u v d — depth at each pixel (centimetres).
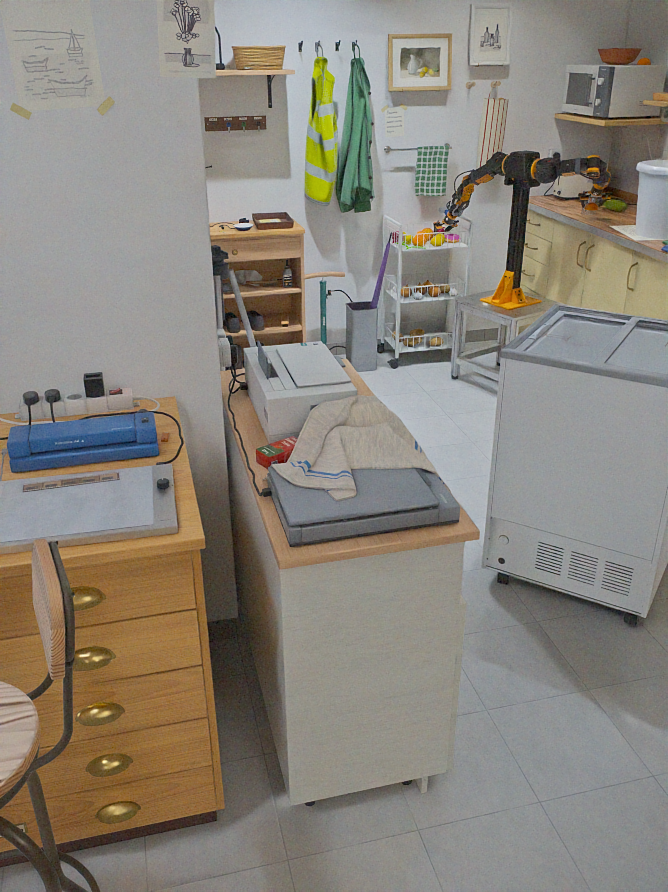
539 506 265.8
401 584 177.2
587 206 419.0
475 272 501.9
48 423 189.1
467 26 437.2
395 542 170.9
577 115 455.5
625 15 455.1
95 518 161.0
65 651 119.4
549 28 448.1
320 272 464.8
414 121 452.4
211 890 186.5
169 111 192.0
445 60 439.7
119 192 197.1
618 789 210.5
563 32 450.9
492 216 488.4
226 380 253.4
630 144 468.1
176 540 157.8
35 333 207.1
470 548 310.7
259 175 444.9
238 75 420.3
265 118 432.1
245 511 220.3
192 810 193.1
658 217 376.0
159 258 206.4
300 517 168.1
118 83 186.8
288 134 439.1
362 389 245.9
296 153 444.5
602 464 248.4
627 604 264.4
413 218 477.0
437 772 207.6
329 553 167.7
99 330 210.7
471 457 378.3
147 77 187.7
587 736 226.6
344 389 211.1
